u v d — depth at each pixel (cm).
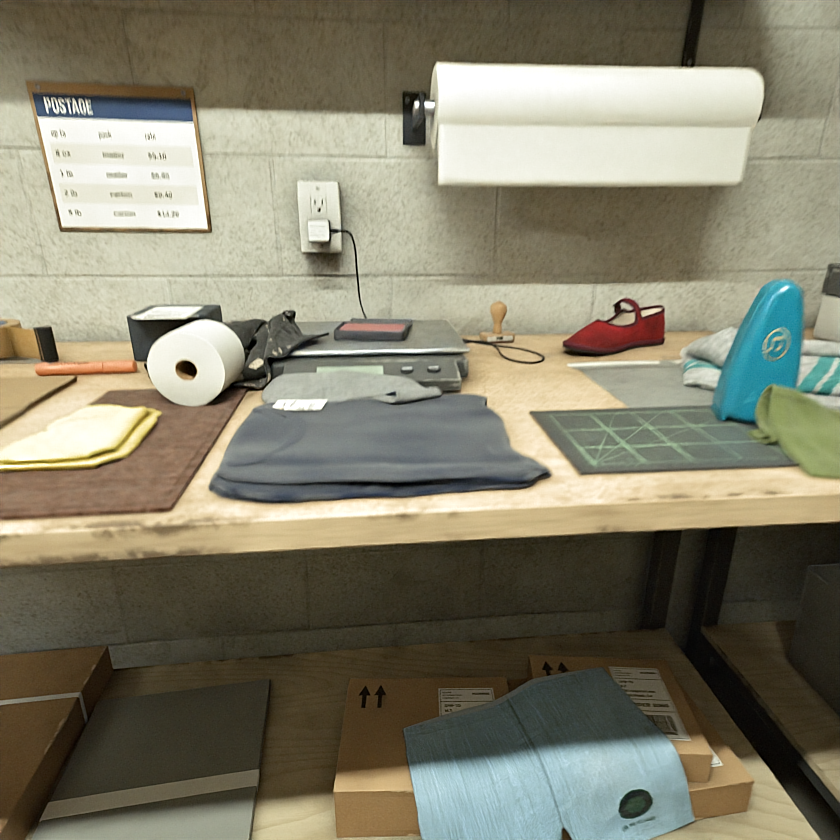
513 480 50.6
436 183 103.8
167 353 68.4
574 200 107.4
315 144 99.7
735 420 67.0
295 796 97.5
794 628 137.0
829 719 113.2
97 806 94.8
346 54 95.6
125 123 95.4
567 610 140.8
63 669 115.0
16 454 53.3
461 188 104.6
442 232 106.9
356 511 47.1
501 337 106.3
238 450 54.6
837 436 59.5
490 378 84.6
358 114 98.8
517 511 48.2
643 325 102.1
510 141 87.4
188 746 104.8
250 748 104.3
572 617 141.7
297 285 107.4
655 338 104.8
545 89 85.0
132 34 91.9
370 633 137.0
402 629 137.6
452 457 54.6
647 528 50.2
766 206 111.6
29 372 86.5
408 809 89.4
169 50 93.0
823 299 106.3
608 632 134.8
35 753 97.8
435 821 86.5
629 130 88.6
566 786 88.2
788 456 57.3
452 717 100.0
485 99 84.4
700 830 92.9
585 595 139.7
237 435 58.4
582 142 88.5
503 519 48.3
